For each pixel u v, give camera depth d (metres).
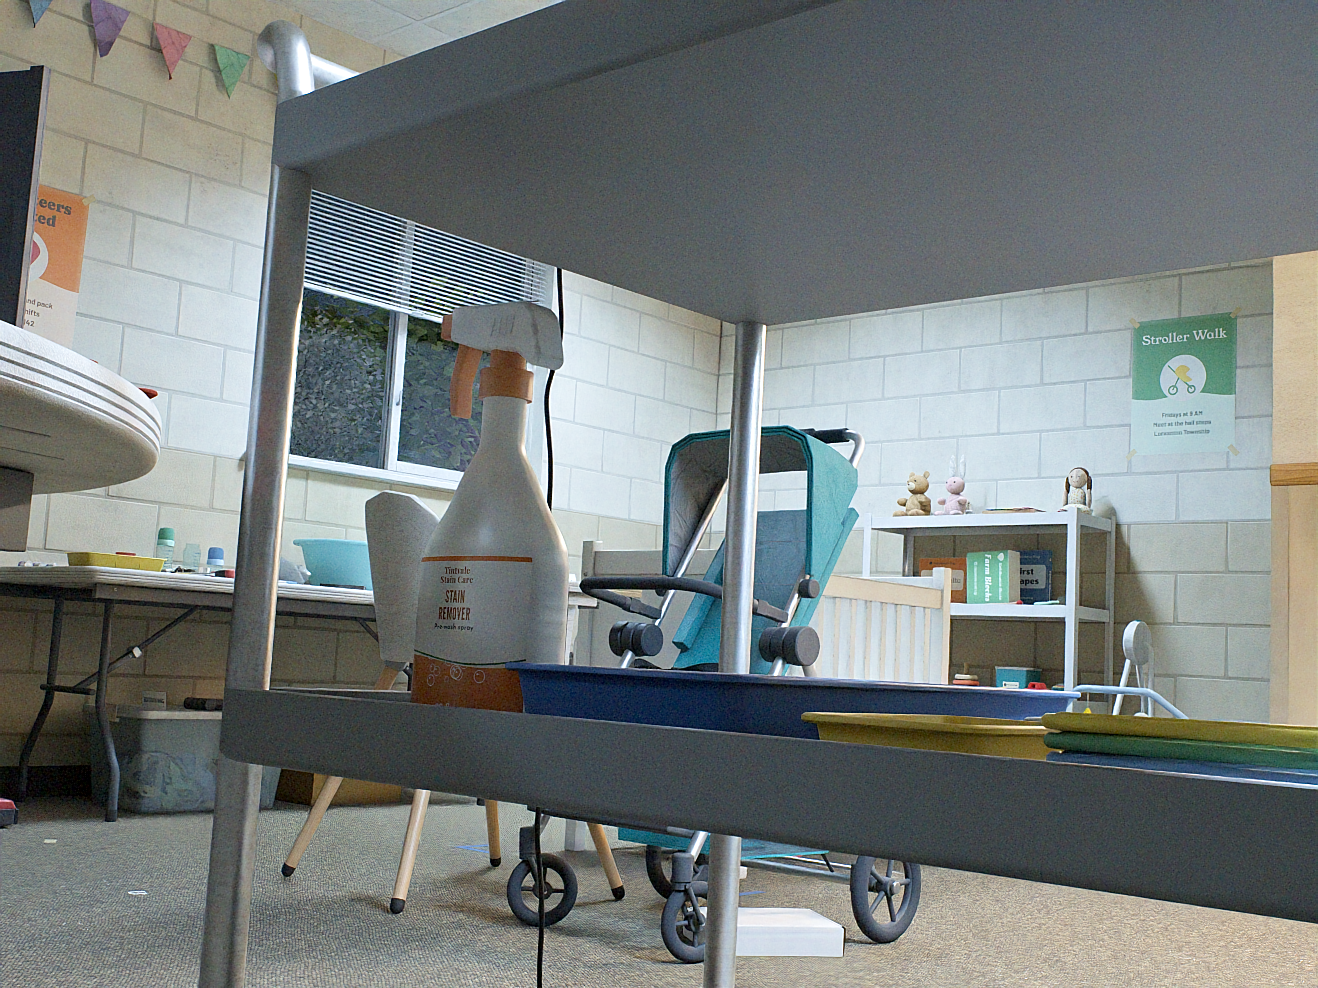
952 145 0.798
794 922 2.964
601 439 7.064
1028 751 0.664
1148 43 0.659
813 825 0.583
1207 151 0.786
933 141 0.794
